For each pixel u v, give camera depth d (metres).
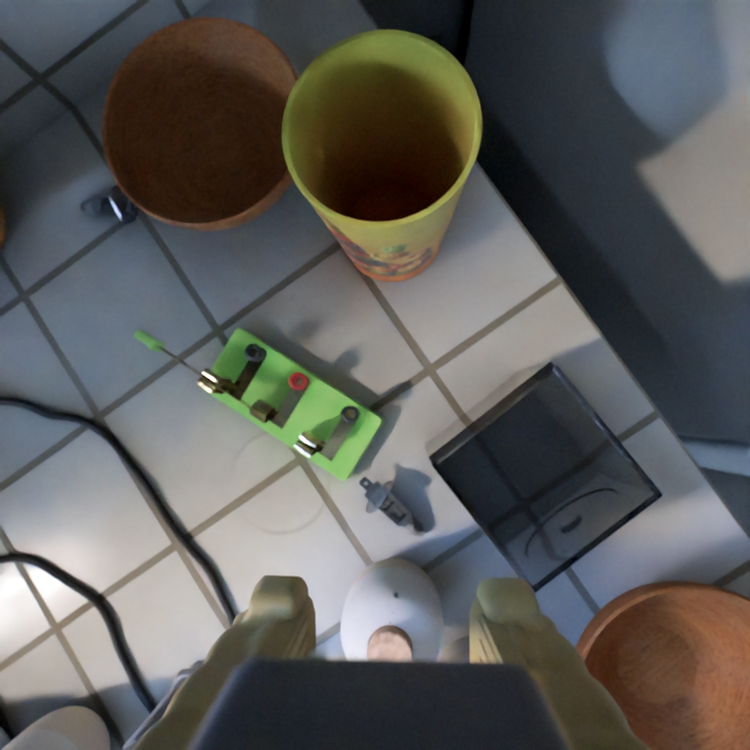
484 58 0.489
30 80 0.322
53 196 0.354
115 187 0.328
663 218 0.398
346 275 0.332
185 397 0.339
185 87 0.322
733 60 0.274
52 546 0.343
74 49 0.321
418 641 0.249
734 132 0.298
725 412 0.490
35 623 0.342
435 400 0.324
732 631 0.282
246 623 0.140
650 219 0.413
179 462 0.337
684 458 0.308
